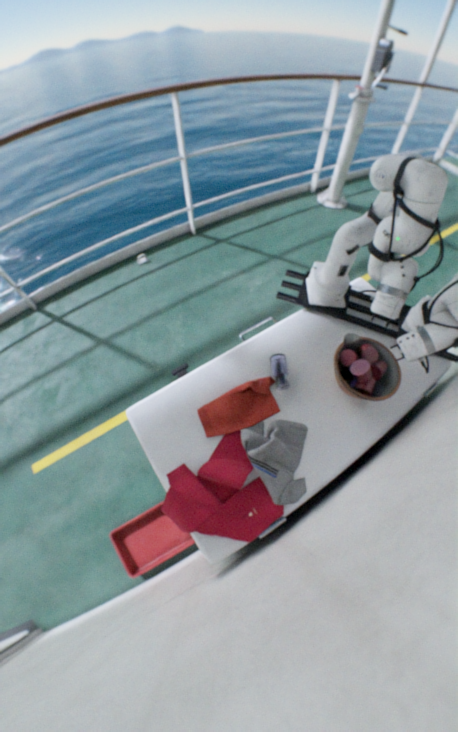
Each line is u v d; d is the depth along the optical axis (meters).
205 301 1.665
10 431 1.286
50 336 1.577
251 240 1.949
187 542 1.043
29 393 1.393
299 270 1.785
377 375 0.657
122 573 0.984
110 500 1.133
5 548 1.005
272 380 0.744
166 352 1.496
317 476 0.623
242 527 0.568
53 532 1.056
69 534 1.055
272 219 2.085
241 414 0.695
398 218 0.486
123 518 1.096
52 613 0.884
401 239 0.489
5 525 1.057
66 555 1.010
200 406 0.717
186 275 1.781
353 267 1.802
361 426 0.677
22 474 1.179
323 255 1.862
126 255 1.875
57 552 1.014
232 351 0.795
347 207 2.197
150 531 1.069
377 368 0.649
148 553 1.025
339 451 0.649
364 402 0.708
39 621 0.862
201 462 0.648
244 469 0.619
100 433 1.282
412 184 0.405
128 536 1.057
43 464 1.205
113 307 1.667
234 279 1.751
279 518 0.583
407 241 0.483
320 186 2.365
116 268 1.846
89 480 1.174
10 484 1.153
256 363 0.774
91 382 1.418
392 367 0.662
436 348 0.559
